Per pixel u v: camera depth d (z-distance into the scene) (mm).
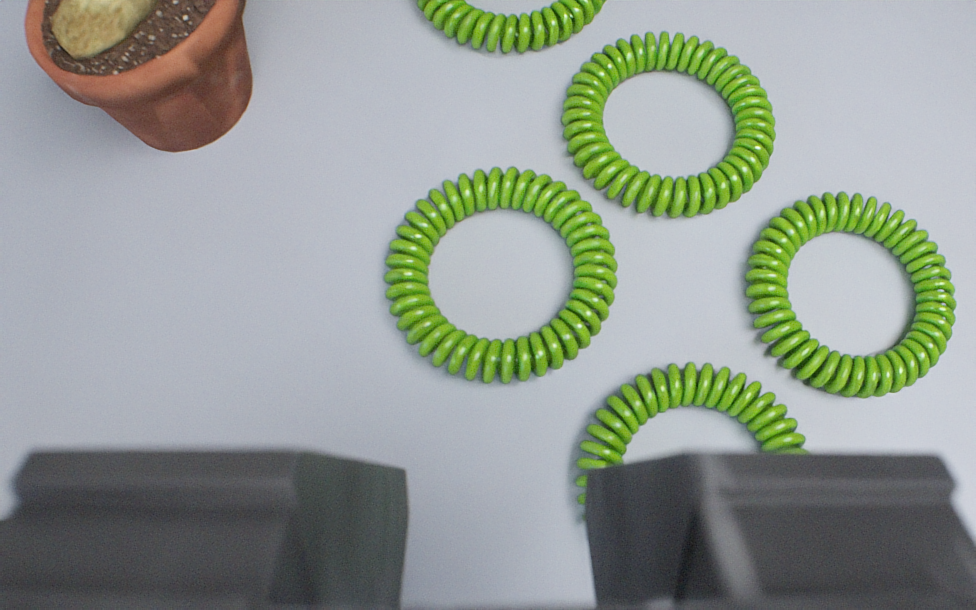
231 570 61
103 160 265
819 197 308
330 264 273
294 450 70
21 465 63
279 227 272
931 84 326
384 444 267
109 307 258
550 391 279
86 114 266
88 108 267
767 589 69
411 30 293
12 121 261
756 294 285
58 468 64
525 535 270
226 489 66
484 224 285
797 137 311
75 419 250
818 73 318
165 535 63
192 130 258
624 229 293
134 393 255
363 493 106
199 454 68
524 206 279
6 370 248
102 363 254
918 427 299
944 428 301
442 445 270
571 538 272
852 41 324
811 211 291
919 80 326
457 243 282
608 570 134
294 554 69
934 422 301
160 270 263
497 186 274
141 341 258
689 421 285
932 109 324
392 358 272
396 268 272
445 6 281
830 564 73
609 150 285
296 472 69
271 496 67
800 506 78
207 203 269
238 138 275
